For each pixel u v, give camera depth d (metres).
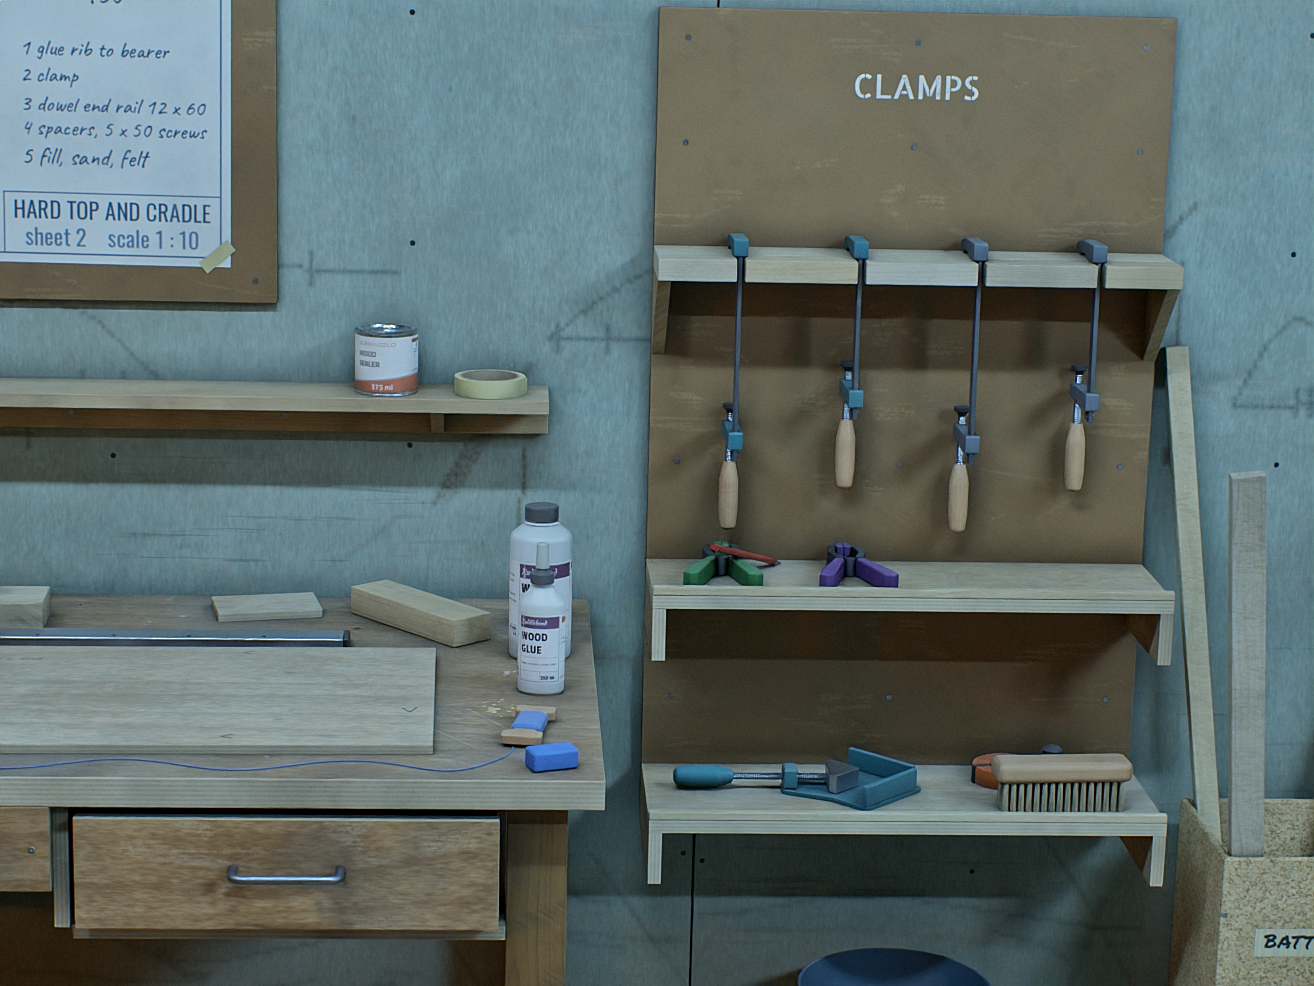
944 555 3.860
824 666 3.888
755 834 3.961
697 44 3.686
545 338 3.785
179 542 3.823
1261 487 3.510
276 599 3.762
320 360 3.776
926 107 3.720
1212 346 3.834
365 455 3.809
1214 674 3.941
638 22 3.696
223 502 3.814
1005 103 3.724
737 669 3.882
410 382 3.701
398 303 3.764
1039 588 3.731
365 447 3.807
